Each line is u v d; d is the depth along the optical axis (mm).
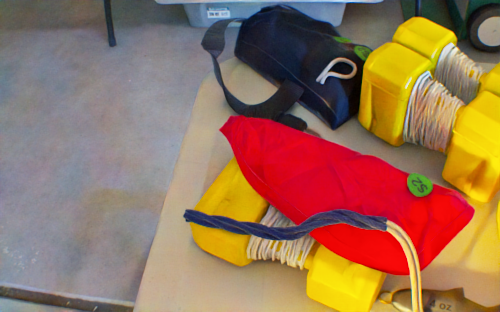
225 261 357
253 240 330
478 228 359
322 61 435
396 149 420
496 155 327
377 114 404
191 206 396
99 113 1618
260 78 497
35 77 1793
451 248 349
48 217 1334
